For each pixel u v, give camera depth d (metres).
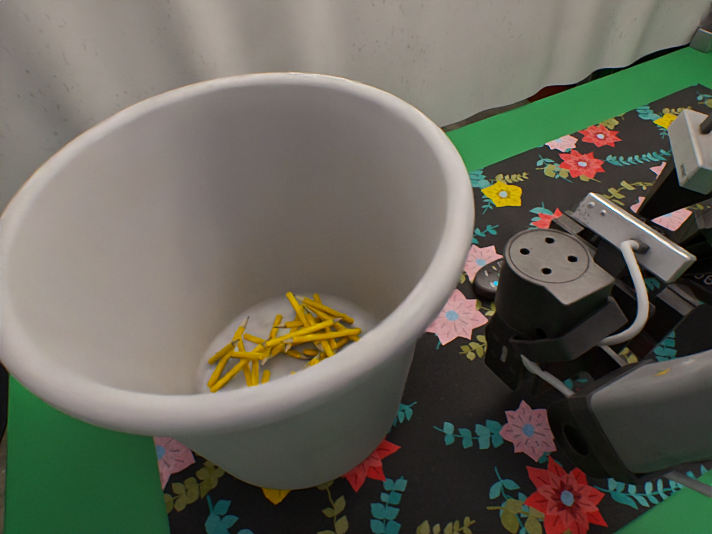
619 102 0.809
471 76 0.745
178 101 0.371
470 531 0.398
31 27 0.443
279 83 0.377
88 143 0.337
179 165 0.400
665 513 0.401
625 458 0.278
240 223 0.470
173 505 0.426
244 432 0.256
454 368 0.498
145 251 0.406
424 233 0.343
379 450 0.447
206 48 0.525
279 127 0.403
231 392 0.201
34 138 0.520
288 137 0.409
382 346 0.210
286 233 0.492
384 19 0.607
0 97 0.478
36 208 0.301
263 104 0.389
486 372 0.493
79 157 0.332
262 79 0.377
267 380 0.479
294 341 0.474
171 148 0.387
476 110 0.808
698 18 0.886
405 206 0.372
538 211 0.643
